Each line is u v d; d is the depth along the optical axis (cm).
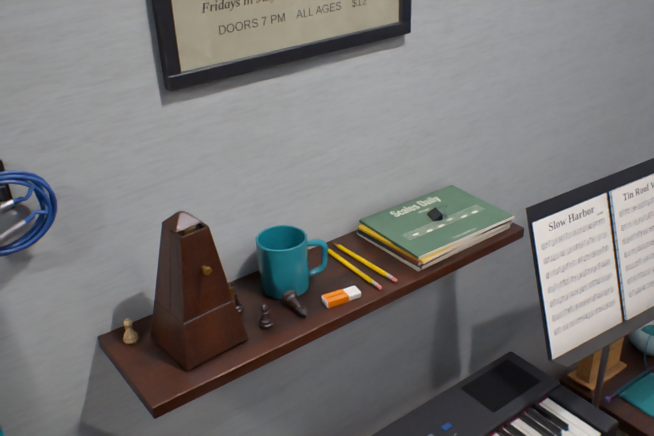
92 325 109.7
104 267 107.3
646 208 153.8
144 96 101.1
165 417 125.5
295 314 113.8
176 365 104.0
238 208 118.4
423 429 152.4
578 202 144.2
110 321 111.4
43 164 96.0
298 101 117.8
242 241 121.5
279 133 117.8
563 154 170.9
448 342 170.7
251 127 114.0
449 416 155.5
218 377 101.8
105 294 109.1
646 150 194.7
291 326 111.1
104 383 115.0
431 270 123.6
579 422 154.7
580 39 158.2
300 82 116.6
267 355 106.1
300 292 117.7
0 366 103.0
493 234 132.9
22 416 108.2
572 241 143.8
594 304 148.8
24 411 108.1
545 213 139.8
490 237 132.6
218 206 115.8
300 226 128.2
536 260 139.7
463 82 140.3
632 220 151.9
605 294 150.3
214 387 102.0
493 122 150.4
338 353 147.6
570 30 154.8
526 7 143.4
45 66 91.5
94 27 93.4
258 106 113.4
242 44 106.5
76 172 99.2
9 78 89.4
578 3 153.0
